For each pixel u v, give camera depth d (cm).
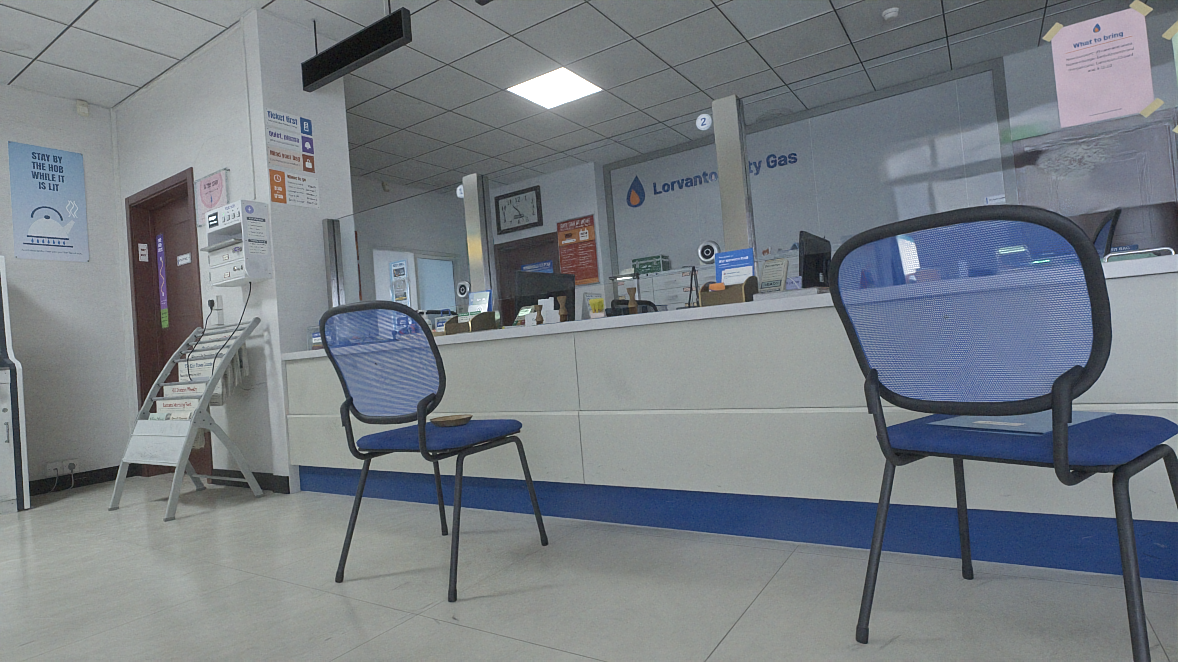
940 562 172.6
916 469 174.3
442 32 395.8
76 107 444.1
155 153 431.4
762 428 198.2
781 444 195.0
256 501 331.4
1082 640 126.6
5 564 250.1
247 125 357.5
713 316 205.1
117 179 463.0
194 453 438.9
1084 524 157.8
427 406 183.1
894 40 461.2
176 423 325.5
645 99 534.2
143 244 458.1
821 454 188.4
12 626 183.0
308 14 362.9
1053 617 136.9
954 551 173.7
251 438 370.8
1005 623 136.0
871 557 134.9
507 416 257.2
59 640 169.9
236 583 204.2
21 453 360.8
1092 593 146.6
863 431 181.7
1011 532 166.3
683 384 214.4
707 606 157.1
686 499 218.5
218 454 392.9
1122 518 102.9
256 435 367.6
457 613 165.7
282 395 346.2
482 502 272.5
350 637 156.6
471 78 465.1
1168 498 145.4
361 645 151.6
